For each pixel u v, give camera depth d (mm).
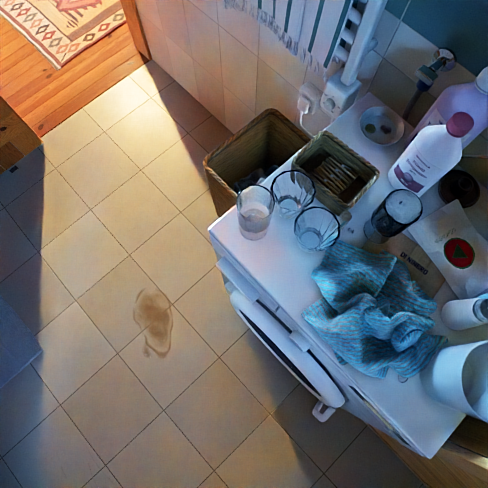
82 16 1983
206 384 1437
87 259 1578
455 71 692
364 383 648
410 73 775
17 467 1334
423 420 630
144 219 1636
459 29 628
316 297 692
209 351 1474
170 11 1390
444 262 710
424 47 707
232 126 1717
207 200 1667
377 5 637
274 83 1202
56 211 1642
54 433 1373
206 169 1199
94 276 1557
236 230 729
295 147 1332
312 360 819
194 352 1472
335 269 702
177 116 1797
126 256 1584
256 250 717
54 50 1910
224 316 1516
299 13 764
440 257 713
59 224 1623
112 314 1511
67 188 1676
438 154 601
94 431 1379
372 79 870
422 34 689
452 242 727
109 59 1899
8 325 1484
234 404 1417
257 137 1360
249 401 1421
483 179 819
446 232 733
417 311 646
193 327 1501
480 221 742
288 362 1161
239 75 1338
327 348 665
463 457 603
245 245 720
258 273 704
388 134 796
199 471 1345
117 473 1337
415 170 668
